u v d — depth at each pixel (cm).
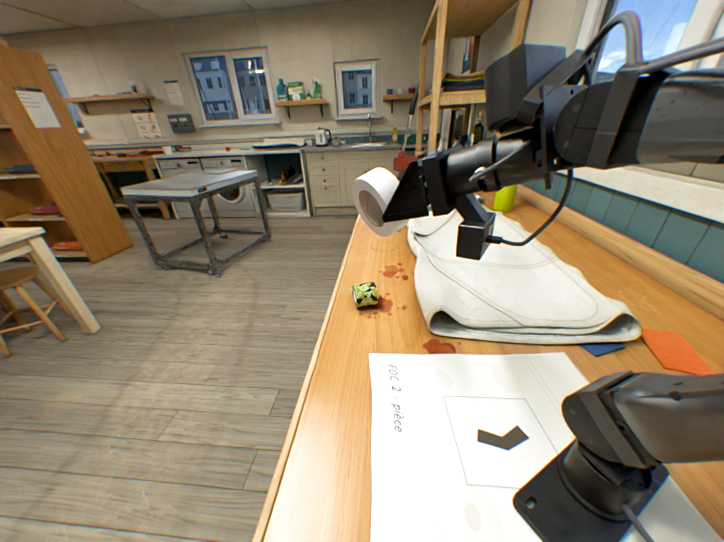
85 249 278.3
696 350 49.2
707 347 49.7
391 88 360.3
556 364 47.7
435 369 48.0
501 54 175.5
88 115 414.0
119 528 93.5
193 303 212.8
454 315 56.1
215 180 241.1
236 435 119.9
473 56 215.9
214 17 341.6
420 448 36.6
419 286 68.2
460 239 35.4
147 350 169.2
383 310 63.6
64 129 258.2
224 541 89.3
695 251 63.5
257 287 229.5
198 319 194.5
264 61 360.8
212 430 122.4
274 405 132.0
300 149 349.1
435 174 31.8
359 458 36.0
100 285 244.9
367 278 77.0
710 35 64.0
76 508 99.1
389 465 34.9
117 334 184.0
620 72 19.0
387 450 36.6
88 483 106.0
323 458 36.2
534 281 69.3
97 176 287.7
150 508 98.1
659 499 30.7
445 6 140.5
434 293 62.6
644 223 76.2
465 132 242.0
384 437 38.0
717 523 28.8
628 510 27.0
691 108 16.7
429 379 46.2
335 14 329.4
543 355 49.6
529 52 25.1
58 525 95.0
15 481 107.8
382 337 55.8
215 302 212.6
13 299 230.5
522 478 33.0
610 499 27.5
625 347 50.6
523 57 25.3
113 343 176.3
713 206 58.4
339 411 41.9
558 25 116.4
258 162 399.9
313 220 381.7
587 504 29.2
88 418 130.4
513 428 38.4
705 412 19.5
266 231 309.1
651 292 65.1
